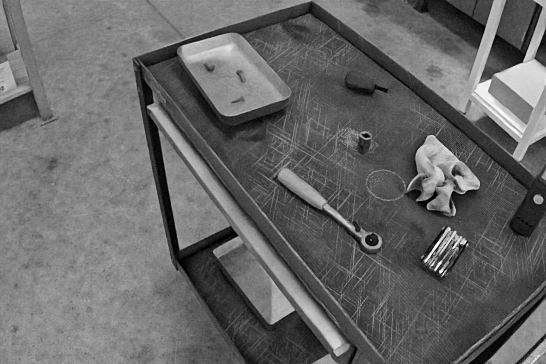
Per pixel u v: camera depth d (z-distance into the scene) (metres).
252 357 1.377
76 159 2.027
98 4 2.854
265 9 2.834
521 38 2.364
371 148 0.898
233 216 0.803
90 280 1.667
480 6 2.500
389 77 1.037
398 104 0.981
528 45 2.387
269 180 0.840
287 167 0.860
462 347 0.655
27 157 2.025
